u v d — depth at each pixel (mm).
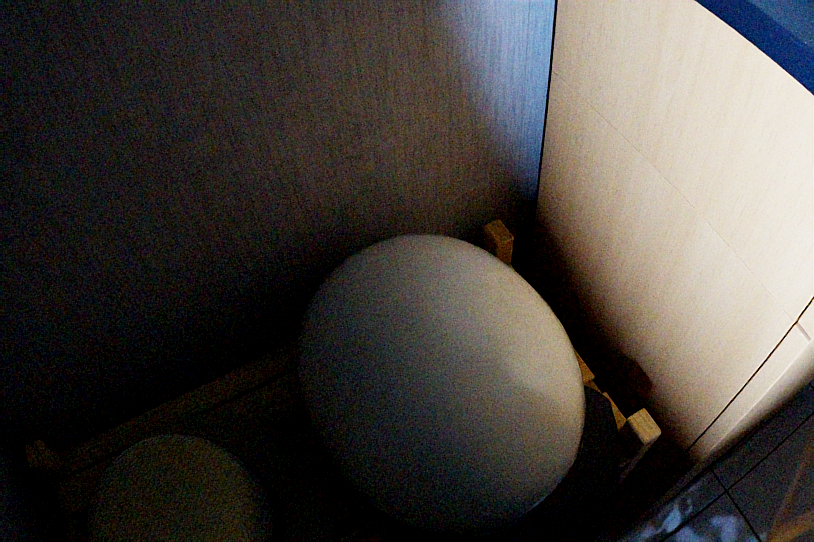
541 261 736
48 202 398
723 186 398
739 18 305
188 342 593
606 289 620
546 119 613
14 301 440
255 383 616
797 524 921
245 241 534
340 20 419
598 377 722
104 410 601
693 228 450
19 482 548
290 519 524
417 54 476
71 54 332
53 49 322
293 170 503
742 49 324
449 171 600
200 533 440
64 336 498
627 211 526
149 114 396
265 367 626
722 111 367
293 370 628
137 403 621
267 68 420
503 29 497
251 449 567
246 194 496
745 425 603
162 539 440
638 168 484
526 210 717
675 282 502
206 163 453
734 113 357
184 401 608
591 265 628
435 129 549
